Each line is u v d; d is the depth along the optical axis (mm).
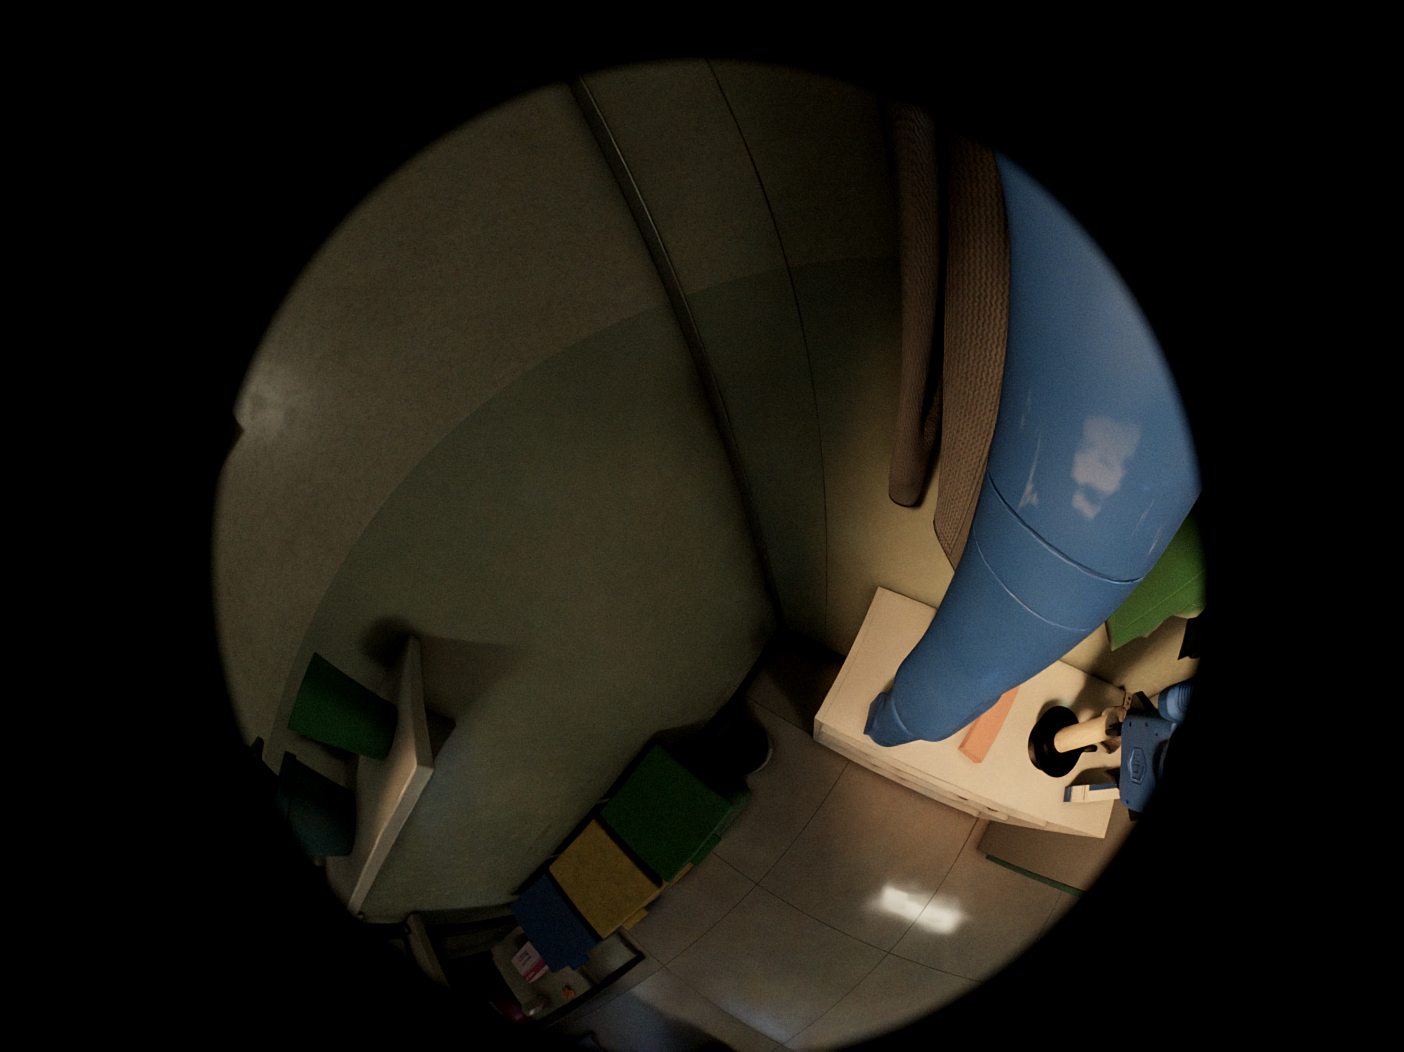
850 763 819
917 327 139
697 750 982
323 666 91
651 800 561
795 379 364
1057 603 55
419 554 226
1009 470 65
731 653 906
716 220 209
